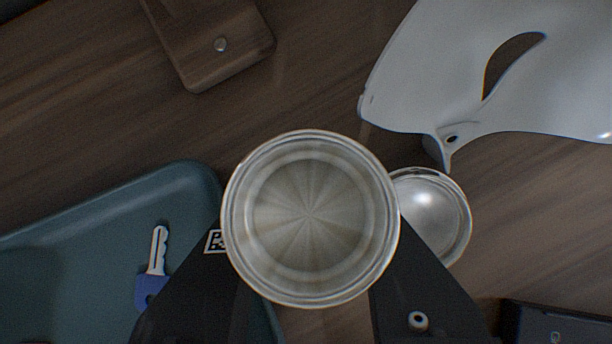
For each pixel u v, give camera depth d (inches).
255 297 9.72
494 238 10.01
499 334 9.73
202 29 9.81
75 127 10.39
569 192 10.03
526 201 10.04
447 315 5.59
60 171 10.33
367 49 10.33
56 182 10.32
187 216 10.04
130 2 10.54
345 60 10.33
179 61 9.78
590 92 9.21
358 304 9.99
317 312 10.00
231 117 10.31
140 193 9.88
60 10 10.56
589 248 9.94
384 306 5.77
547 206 10.02
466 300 5.75
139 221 10.06
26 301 10.02
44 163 10.35
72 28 10.53
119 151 10.33
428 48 7.11
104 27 10.51
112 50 10.48
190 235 10.02
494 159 10.11
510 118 9.85
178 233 10.02
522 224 10.01
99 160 10.33
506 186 10.07
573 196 10.02
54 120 10.41
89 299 9.98
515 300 9.68
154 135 10.33
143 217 10.07
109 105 10.40
